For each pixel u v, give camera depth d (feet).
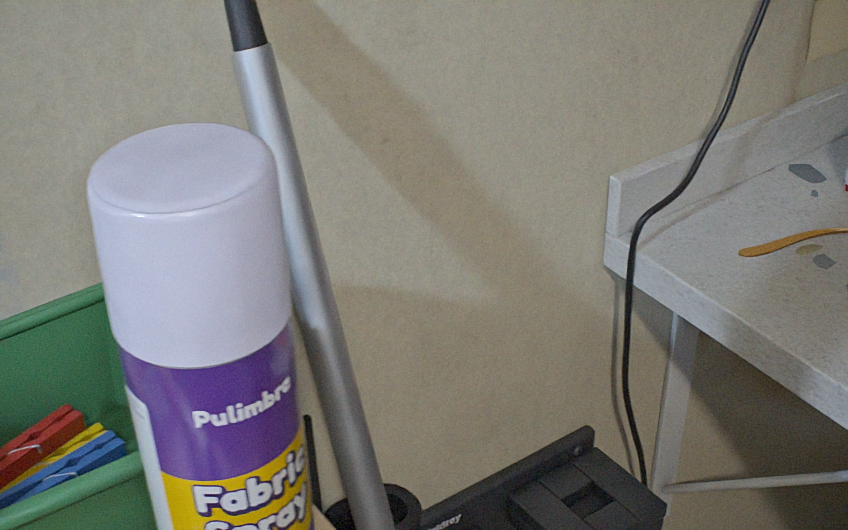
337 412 2.019
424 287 2.442
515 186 2.462
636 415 3.159
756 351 2.393
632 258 2.619
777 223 2.709
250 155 1.086
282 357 1.166
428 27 2.132
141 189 1.040
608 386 3.012
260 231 1.070
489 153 2.373
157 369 1.117
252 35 1.834
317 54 2.018
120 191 1.038
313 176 2.138
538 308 2.694
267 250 1.088
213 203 1.024
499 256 2.534
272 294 1.115
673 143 2.710
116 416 1.876
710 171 2.765
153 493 1.251
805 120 2.914
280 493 1.239
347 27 2.028
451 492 2.827
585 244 2.688
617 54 2.460
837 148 3.016
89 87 1.790
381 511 2.087
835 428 4.016
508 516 2.922
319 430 2.456
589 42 2.394
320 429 2.456
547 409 2.899
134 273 1.054
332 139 2.124
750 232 2.678
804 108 2.889
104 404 1.873
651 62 2.535
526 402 2.834
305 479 1.288
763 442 3.708
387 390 2.522
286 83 2.009
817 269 2.548
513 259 2.565
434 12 2.124
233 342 1.101
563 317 2.765
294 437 1.233
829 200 2.794
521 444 2.903
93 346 1.822
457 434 2.734
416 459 2.689
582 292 2.764
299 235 1.925
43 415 1.813
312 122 2.080
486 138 2.349
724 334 2.462
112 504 1.498
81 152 1.835
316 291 1.955
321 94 2.063
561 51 2.359
